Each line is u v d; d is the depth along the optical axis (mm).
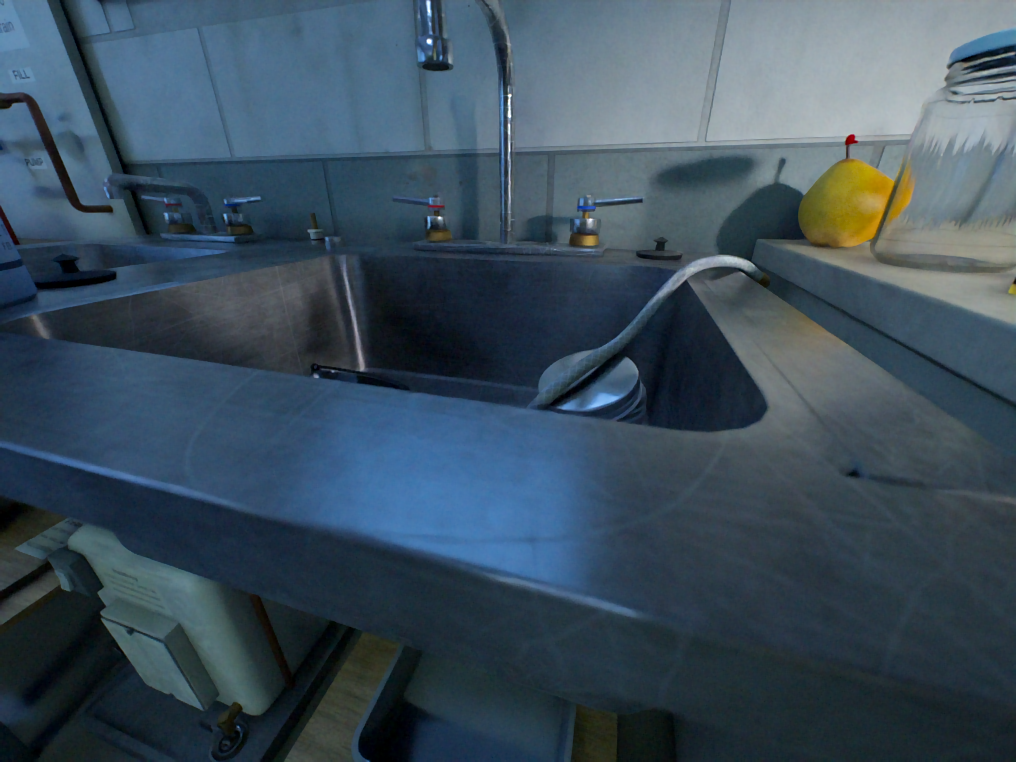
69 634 908
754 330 229
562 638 83
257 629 683
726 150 508
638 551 86
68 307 284
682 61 485
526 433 129
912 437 127
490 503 100
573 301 482
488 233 641
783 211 517
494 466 114
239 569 112
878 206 392
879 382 165
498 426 133
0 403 148
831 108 464
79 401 150
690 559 85
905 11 417
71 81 719
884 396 153
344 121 634
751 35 458
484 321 526
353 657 772
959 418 203
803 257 384
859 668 65
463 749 641
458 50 548
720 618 73
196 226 809
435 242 559
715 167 519
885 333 255
